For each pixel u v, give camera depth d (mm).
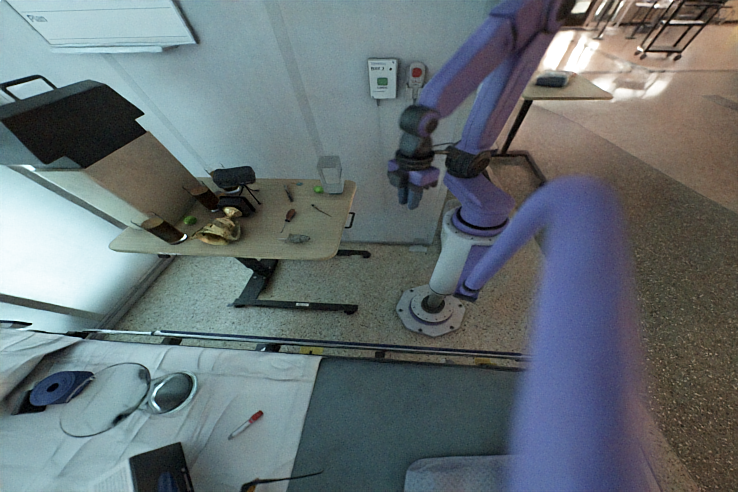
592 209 128
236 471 517
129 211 760
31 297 1072
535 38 367
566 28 8690
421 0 623
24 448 552
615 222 121
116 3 660
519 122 2180
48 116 553
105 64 808
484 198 516
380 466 519
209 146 1087
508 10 315
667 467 936
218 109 927
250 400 606
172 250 790
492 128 482
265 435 558
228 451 540
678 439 991
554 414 72
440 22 658
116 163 689
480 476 464
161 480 470
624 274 101
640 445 64
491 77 417
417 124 361
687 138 2770
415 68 733
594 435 65
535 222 254
